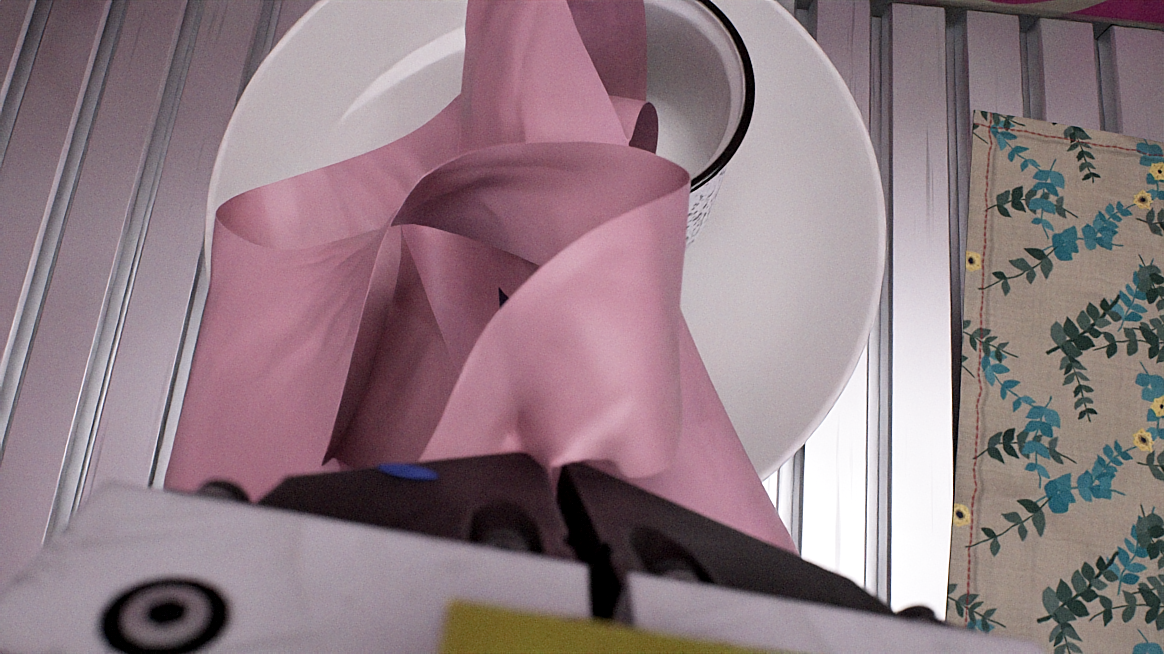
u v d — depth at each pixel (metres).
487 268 0.272
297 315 0.228
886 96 0.372
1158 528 0.320
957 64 0.382
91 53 0.365
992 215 0.353
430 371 0.227
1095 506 0.322
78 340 0.332
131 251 0.350
